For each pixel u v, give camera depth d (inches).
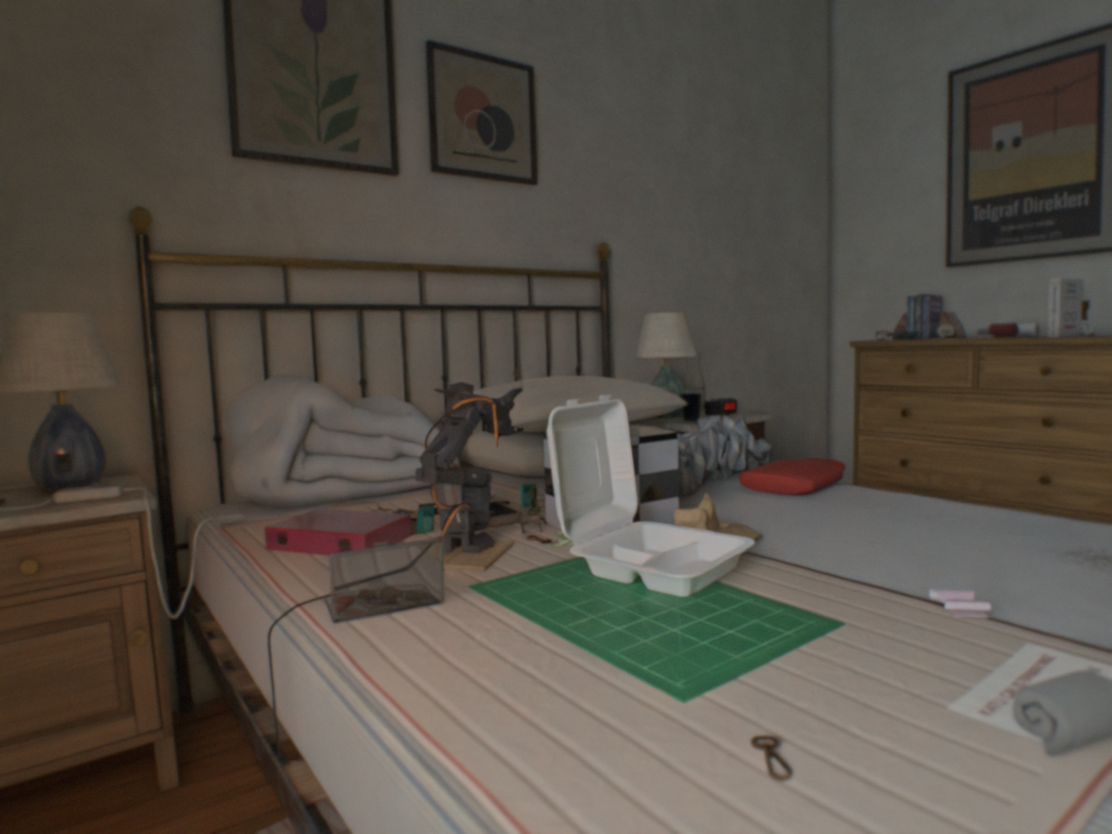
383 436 68.59
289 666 37.69
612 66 98.61
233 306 69.61
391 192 80.24
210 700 71.85
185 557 69.72
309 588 42.12
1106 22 95.56
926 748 23.79
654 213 105.39
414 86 80.99
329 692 32.19
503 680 29.91
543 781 22.74
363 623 36.49
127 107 64.03
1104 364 85.26
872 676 29.08
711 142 111.94
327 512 54.35
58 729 52.09
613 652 32.08
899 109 120.67
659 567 42.78
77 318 56.61
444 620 36.74
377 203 79.32
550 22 91.78
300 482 64.18
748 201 118.40
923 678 28.71
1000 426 95.77
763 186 120.57
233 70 68.49
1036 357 91.39
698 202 111.02
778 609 36.48
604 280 98.33
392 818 26.54
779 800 21.43
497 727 26.12
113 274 64.36
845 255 131.61
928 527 51.62
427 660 31.98
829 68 130.22
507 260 90.30
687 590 38.52
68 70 61.06
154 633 55.50
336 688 31.83
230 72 68.34
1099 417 86.18
